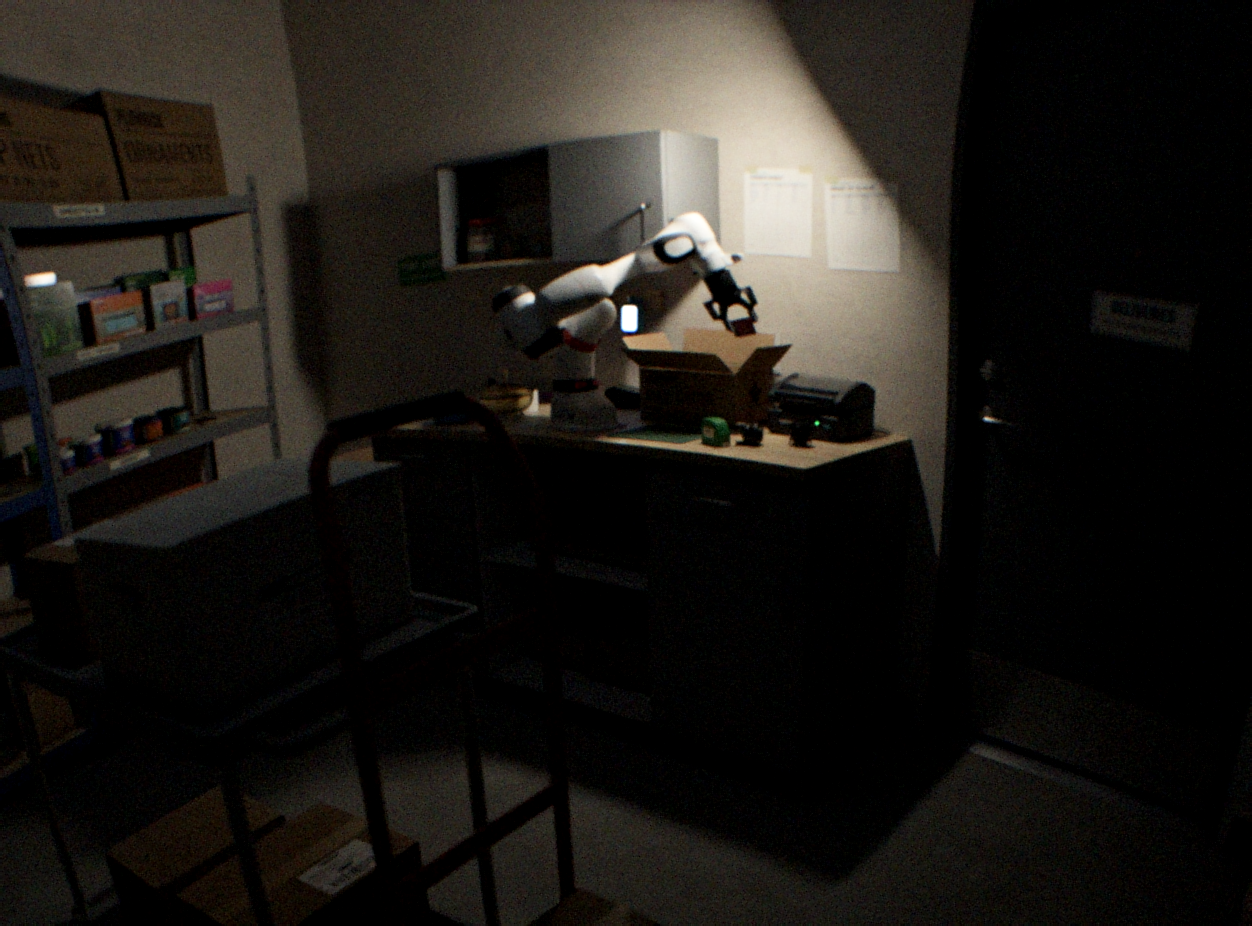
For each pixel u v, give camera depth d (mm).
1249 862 2448
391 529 1516
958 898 2360
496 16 2413
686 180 2255
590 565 2808
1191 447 2076
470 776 1763
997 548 2609
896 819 2636
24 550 3015
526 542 3023
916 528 2664
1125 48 1730
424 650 1529
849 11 1917
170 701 1401
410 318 3308
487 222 2664
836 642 2553
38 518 3011
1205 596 2268
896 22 1877
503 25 2416
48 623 1679
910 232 2144
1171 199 1799
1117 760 2698
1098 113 1798
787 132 2156
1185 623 2349
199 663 1334
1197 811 2595
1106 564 2418
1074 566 2485
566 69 2384
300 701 1376
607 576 2724
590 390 2529
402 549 1551
